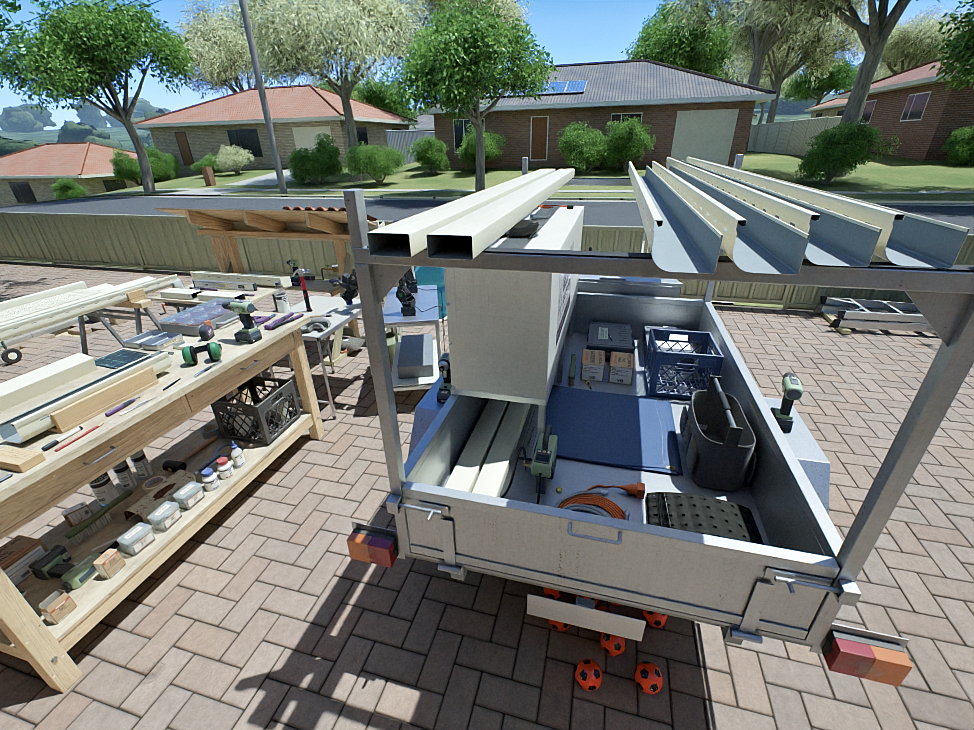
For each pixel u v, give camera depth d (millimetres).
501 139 22916
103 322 3838
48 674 1597
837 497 2465
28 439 1614
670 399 2408
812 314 4985
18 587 1813
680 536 1209
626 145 20138
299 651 1777
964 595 1928
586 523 1264
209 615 1918
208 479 2272
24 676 1710
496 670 1694
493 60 13973
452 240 1063
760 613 1237
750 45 32806
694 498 1664
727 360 2277
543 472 1701
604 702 1590
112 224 7248
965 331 812
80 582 1804
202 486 2333
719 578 1233
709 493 1766
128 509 2082
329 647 1785
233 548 2236
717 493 1765
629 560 1293
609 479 1851
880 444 2876
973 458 2736
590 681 1580
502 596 1973
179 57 19388
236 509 2477
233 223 4379
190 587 2043
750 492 1767
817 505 1300
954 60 12767
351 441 3025
